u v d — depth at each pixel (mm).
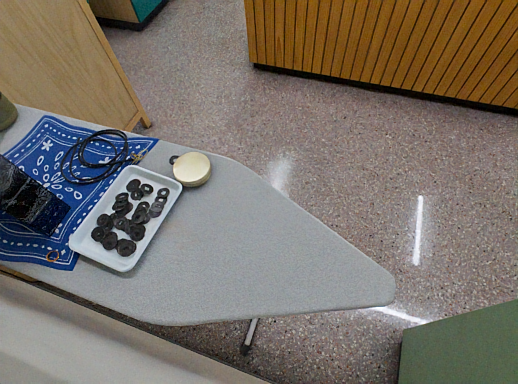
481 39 1523
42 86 1207
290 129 1865
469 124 1813
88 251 541
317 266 523
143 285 521
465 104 1897
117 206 584
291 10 1719
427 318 1271
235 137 1853
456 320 822
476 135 1767
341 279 509
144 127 1937
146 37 2471
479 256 1396
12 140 718
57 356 314
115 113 1627
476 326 728
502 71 1618
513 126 1788
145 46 2405
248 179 625
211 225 574
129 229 567
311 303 491
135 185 616
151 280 525
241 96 2043
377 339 1239
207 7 2668
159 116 1983
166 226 578
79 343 430
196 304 500
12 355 260
